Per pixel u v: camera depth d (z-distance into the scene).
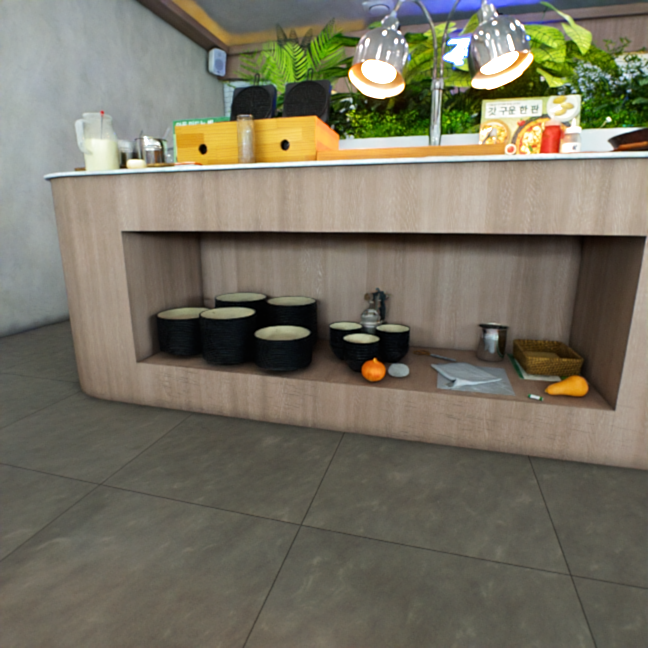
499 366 1.594
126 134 3.573
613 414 1.216
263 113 1.720
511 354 1.736
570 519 1.024
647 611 0.773
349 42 1.792
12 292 2.693
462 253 1.712
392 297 1.831
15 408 1.630
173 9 3.747
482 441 1.339
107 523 1.009
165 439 1.406
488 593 0.819
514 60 1.403
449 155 1.260
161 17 3.864
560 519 1.024
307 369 1.560
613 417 1.217
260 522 1.018
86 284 1.607
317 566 0.886
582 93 1.628
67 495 1.111
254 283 1.988
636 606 0.784
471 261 1.710
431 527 1.001
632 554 0.911
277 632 0.740
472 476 1.203
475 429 1.336
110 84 3.360
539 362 1.484
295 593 0.820
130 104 3.592
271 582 0.846
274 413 1.519
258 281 1.980
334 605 0.794
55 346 2.449
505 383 1.421
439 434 1.372
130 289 1.576
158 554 0.915
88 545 0.938
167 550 0.927
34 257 2.828
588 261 1.516
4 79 2.540
